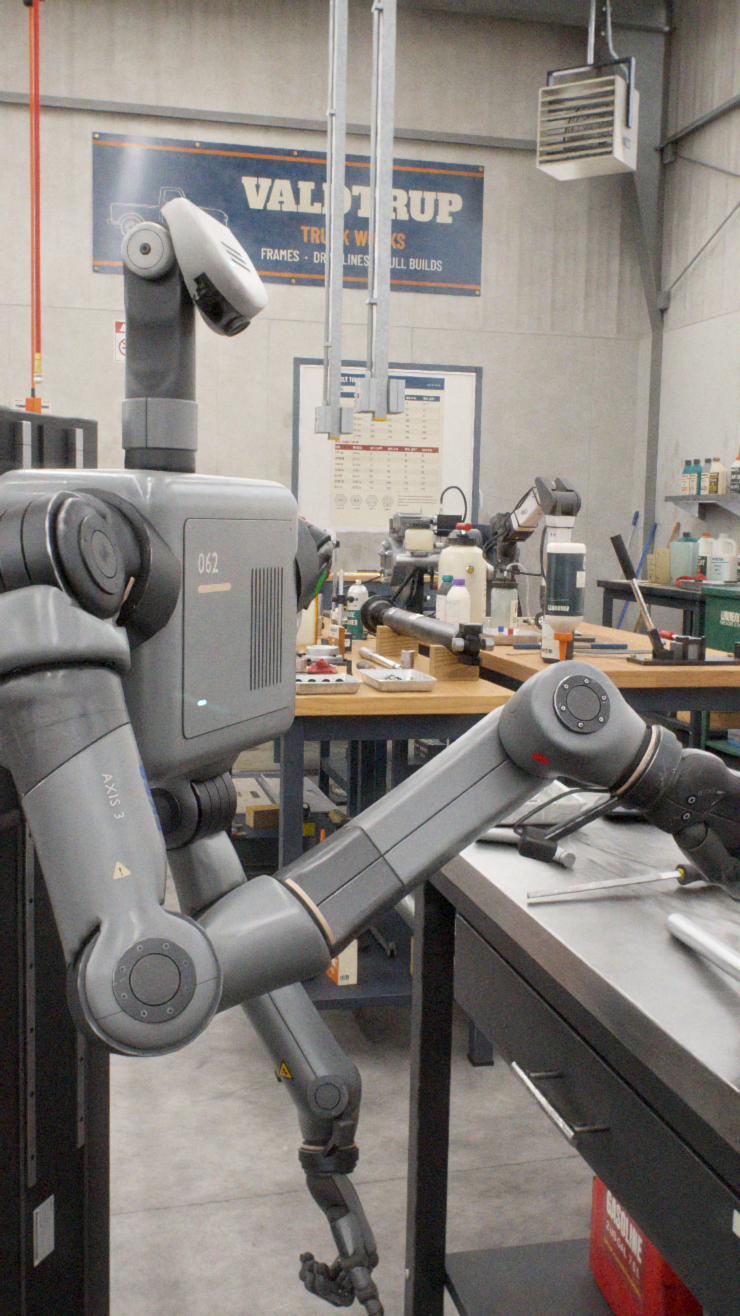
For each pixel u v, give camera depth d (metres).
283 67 7.794
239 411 7.956
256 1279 2.094
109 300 7.715
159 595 0.964
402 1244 2.204
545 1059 1.267
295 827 2.773
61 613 0.853
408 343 8.148
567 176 7.736
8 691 0.852
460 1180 2.423
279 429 8.024
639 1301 1.563
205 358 7.875
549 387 8.389
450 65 8.020
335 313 5.214
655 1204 1.032
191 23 7.646
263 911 0.863
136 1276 2.095
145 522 0.961
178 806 1.361
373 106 4.107
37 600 0.852
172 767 1.011
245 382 7.945
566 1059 1.214
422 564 4.505
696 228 7.723
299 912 0.866
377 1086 2.817
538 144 7.532
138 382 1.090
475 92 8.072
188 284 1.042
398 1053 2.994
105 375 7.753
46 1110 1.208
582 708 0.909
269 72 7.774
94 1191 1.300
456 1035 3.106
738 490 6.983
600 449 8.514
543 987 1.272
